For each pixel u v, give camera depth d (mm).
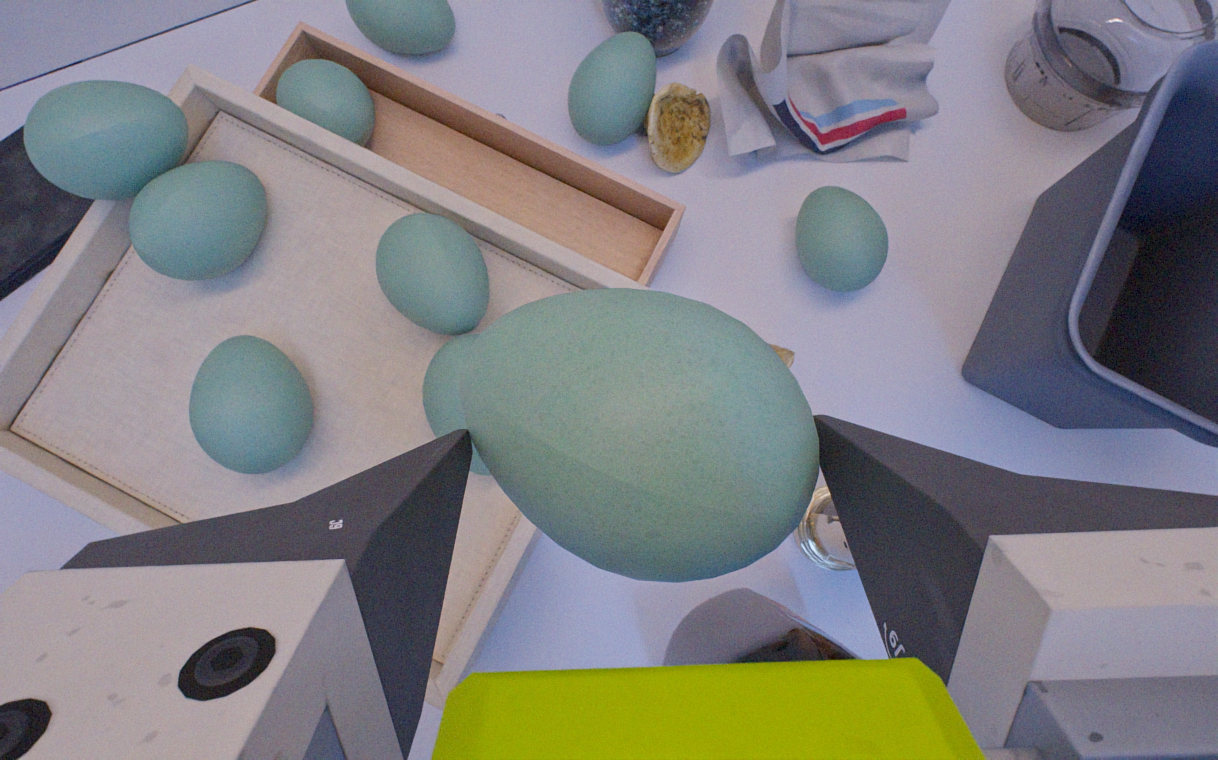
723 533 108
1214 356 363
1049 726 62
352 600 73
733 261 467
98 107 315
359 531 80
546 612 426
